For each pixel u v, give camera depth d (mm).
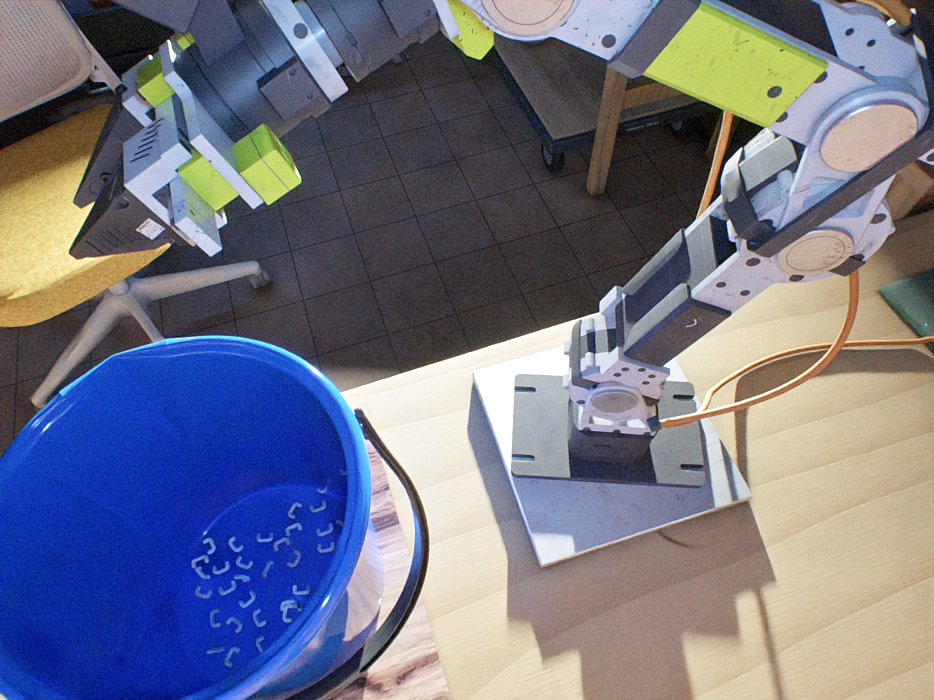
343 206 1964
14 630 395
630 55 279
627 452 652
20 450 439
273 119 305
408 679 591
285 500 680
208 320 1752
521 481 677
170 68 282
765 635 602
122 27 1871
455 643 609
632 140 2075
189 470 596
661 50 276
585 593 629
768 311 798
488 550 655
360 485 413
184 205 250
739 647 598
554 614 619
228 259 1867
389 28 296
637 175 1989
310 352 1684
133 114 326
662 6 259
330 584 381
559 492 669
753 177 372
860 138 300
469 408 742
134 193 266
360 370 1649
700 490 665
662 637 605
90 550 509
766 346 771
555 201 1942
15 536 432
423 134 2128
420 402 748
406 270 1820
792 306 801
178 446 564
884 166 311
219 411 550
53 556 466
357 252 1863
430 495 688
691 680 585
